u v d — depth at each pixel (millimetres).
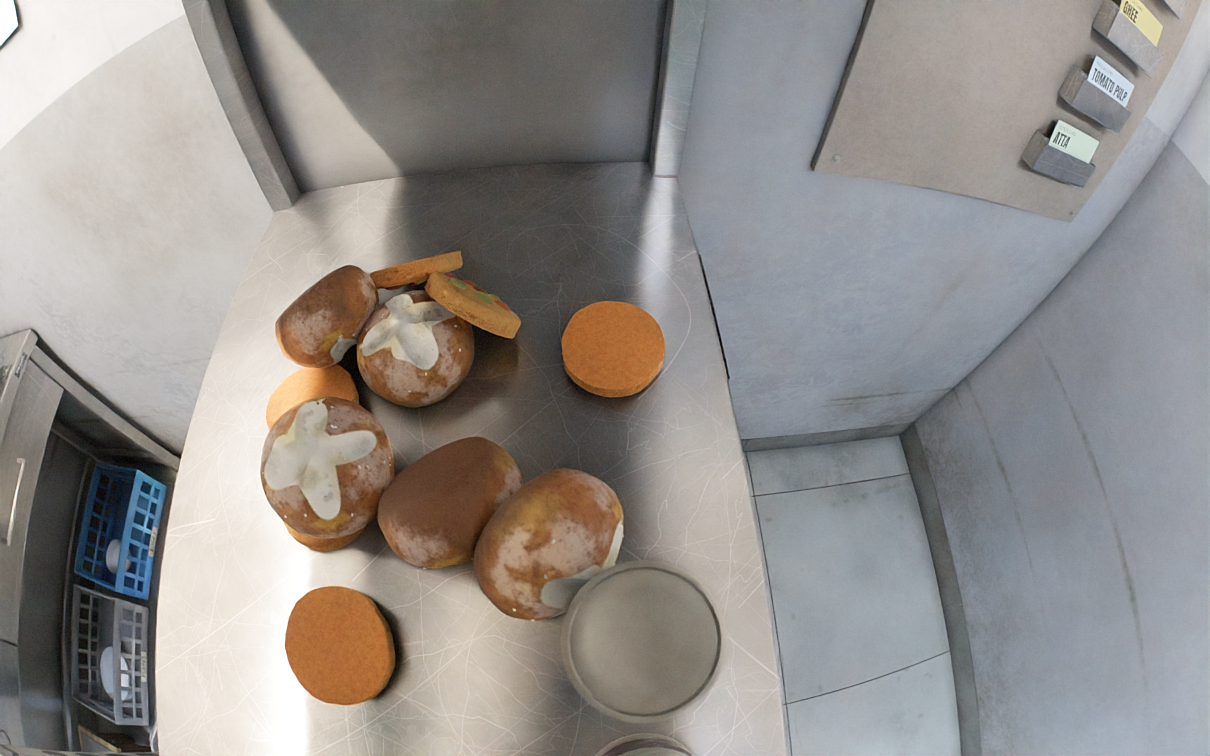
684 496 330
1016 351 929
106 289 524
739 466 343
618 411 361
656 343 369
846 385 1094
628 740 237
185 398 869
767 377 1021
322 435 255
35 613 572
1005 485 965
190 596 253
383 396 326
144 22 231
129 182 386
